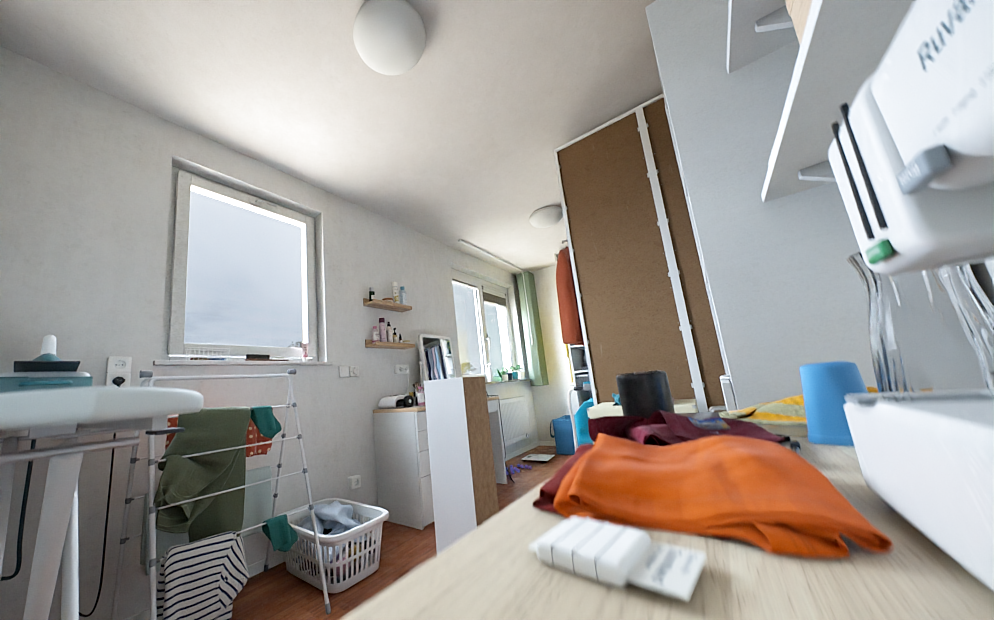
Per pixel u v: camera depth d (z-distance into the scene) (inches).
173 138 72.06
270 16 54.17
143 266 64.36
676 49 36.04
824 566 7.07
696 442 13.70
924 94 6.91
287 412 69.69
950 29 5.92
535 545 8.55
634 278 74.28
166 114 70.31
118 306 60.62
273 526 54.28
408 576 8.07
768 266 30.18
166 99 66.95
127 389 13.01
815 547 7.46
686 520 9.16
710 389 64.57
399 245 122.26
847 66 16.50
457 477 53.33
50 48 56.02
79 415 11.43
